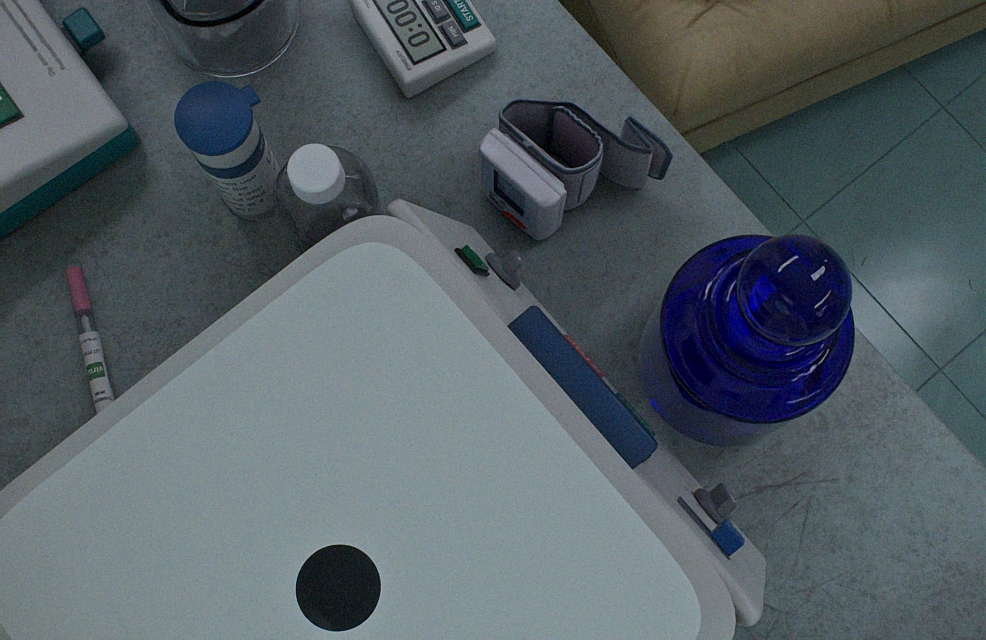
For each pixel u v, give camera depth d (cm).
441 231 59.2
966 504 71.3
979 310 167.3
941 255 169.3
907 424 72.4
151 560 49.7
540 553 49.8
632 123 69.9
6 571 49.5
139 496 50.3
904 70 176.2
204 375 51.6
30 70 72.2
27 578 49.5
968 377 165.0
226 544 49.9
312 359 51.8
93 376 71.5
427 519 50.1
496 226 75.4
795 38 130.6
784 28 130.0
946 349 165.9
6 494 51.1
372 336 52.0
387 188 76.0
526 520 50.1
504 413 51.3
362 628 49.1
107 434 51.0
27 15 73.6
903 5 132.9
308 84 77.7
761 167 172.3
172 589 49.4
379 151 76.6
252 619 49.1
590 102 77.5
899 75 176.0
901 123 174.1
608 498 50.4
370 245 53.1
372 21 75.7
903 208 171.0
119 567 49.6
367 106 77.3
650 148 69.0
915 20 136.6
